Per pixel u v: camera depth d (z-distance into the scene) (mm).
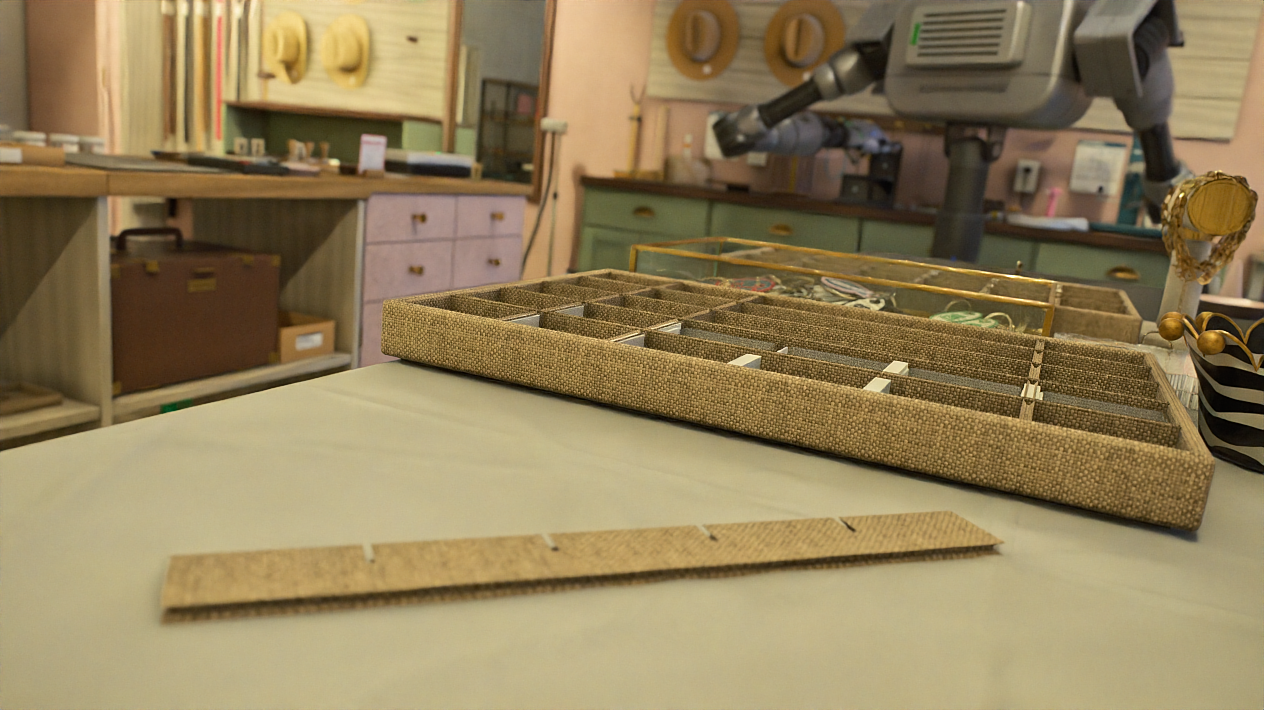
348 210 2111
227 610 207
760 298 607
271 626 206
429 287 2430
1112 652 234
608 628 219
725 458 359
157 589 217
